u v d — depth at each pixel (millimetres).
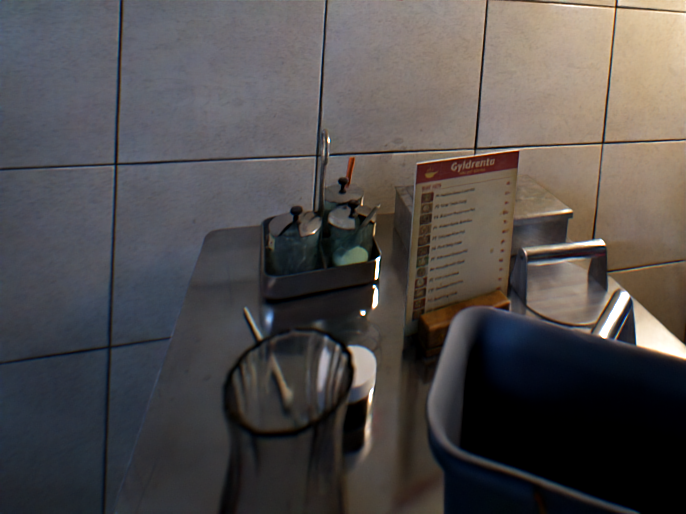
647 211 1024
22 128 653
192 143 723
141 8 686
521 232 709
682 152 1042
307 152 780
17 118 650
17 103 649
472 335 374
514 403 366
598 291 633
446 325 509
